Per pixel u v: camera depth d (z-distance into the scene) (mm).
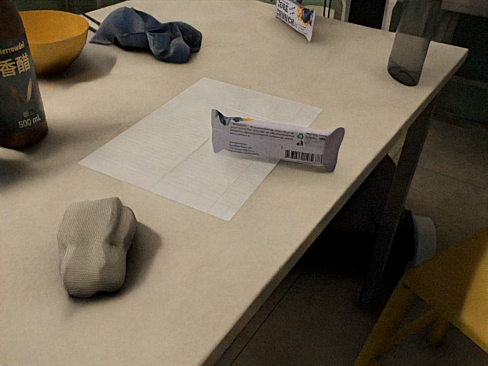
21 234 483
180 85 768
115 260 416
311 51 904
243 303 423
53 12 821
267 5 1118
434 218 1692
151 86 760
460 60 899
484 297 825
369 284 1296
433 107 975
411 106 738
